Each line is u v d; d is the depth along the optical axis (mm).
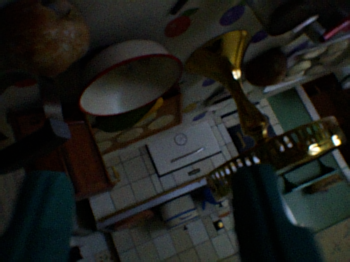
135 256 2450
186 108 913
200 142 2145
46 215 93
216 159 2152
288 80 987
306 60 933
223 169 549
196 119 1045
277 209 94
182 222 2148
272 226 89
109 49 475
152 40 545
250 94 1033
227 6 542
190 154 2072
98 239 2593
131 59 456
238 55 652
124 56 462
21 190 98
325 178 2658
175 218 2162
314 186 2672
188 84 769
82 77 490
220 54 636
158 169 2080
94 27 459
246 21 612
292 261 82
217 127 2221
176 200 2187
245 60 775
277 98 3027
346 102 4307
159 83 603
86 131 592
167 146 2127
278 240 86
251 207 96
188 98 850
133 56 461
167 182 2093
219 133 2204
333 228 2710
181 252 2474
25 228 89
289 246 85
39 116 569
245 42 656
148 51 473
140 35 519
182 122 1015
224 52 636
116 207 2033
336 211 2751
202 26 567
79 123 594
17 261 82
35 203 95
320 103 4445
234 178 114
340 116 4403
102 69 462
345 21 524
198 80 771
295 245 85
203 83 799
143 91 615
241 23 611
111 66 455
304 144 505
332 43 862
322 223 2717
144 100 616
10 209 2097
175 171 2116
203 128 2174
